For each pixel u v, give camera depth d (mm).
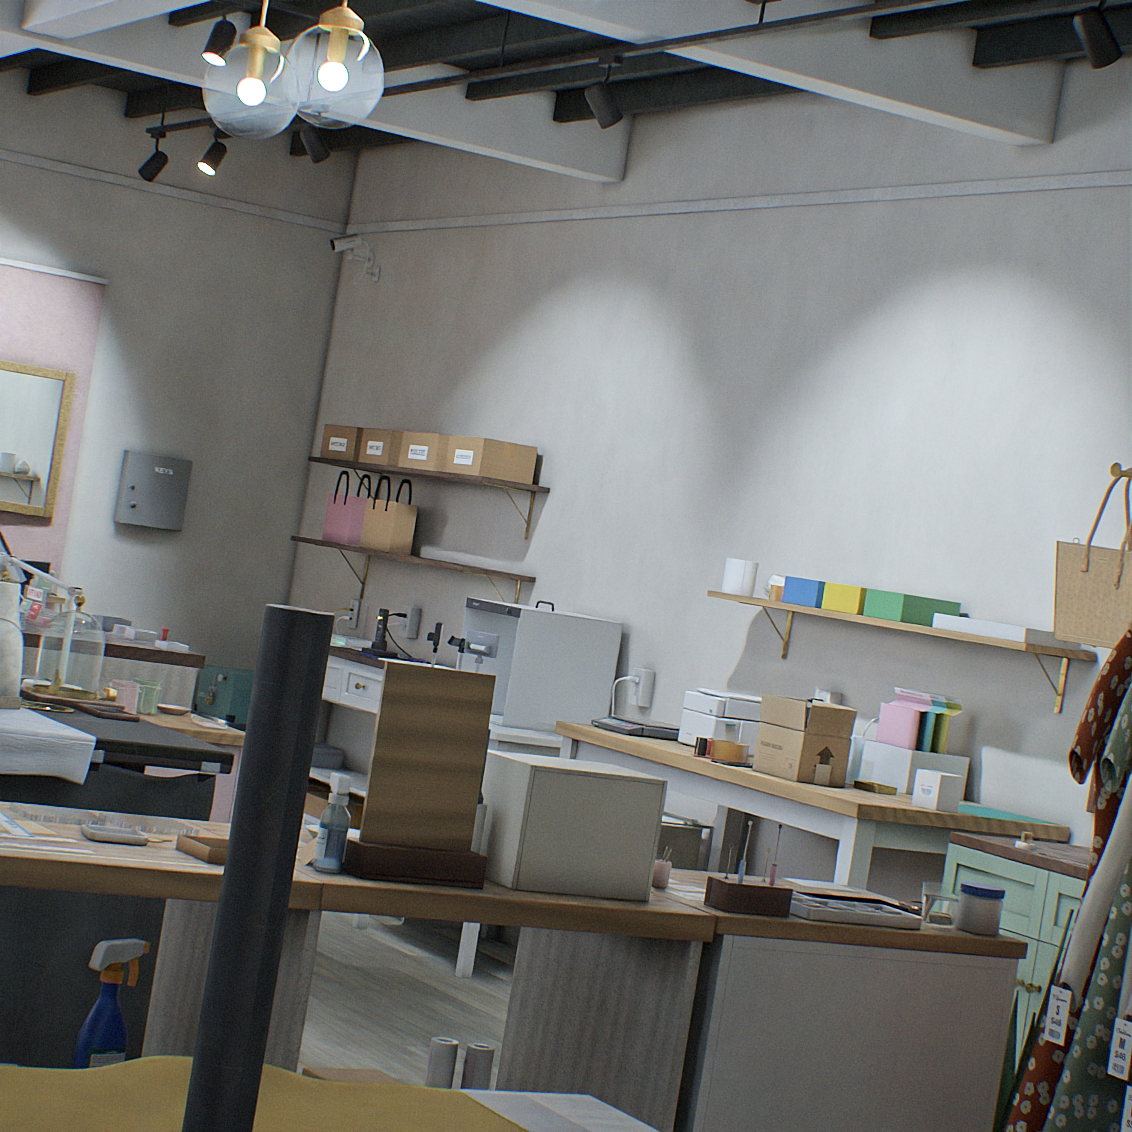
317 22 8479
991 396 7692
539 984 4425
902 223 8182
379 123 9244
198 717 6673
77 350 11164
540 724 9095
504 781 4050
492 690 3965
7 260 10981
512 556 10035
